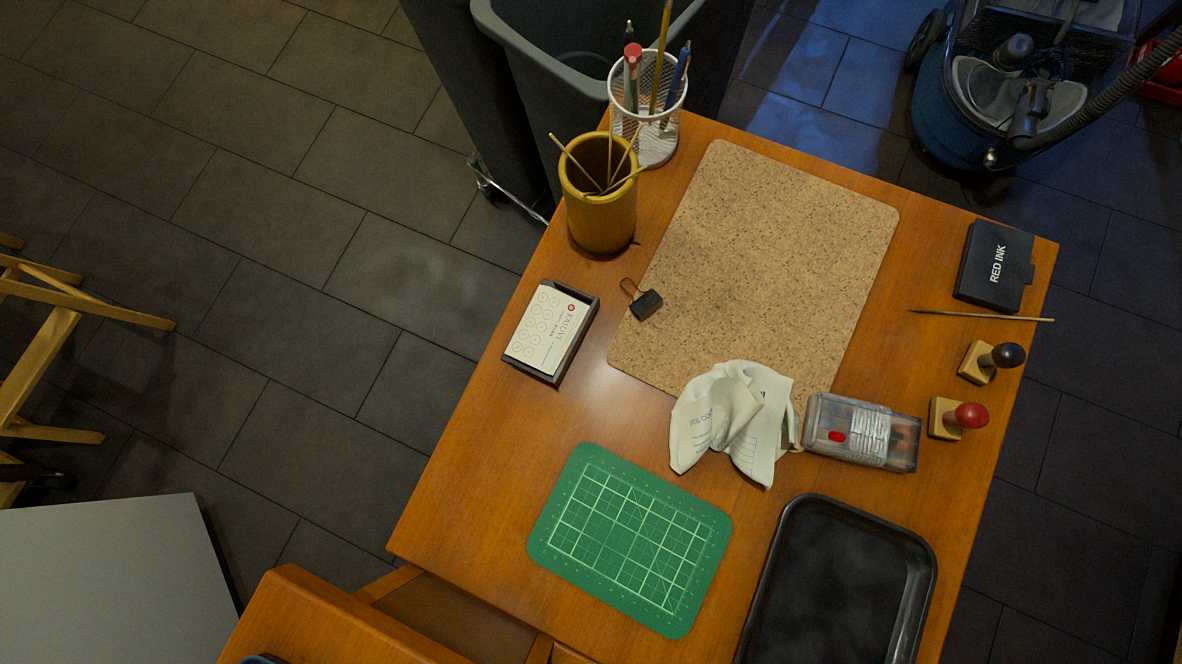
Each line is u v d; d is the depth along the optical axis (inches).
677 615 19.39
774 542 19.31
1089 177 60.43
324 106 68.10
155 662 42.29
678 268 22.37
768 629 19.16
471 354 59.57
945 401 20.12
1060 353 56.16
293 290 62.50
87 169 67.85
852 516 19.64
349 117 67.52
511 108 40.55
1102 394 54.99
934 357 21.13
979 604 51.19
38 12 74.16
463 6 29.28
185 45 71.49
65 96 70.63
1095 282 57.67
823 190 22.82
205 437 59.03
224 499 57.36
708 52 34.76
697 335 21.67
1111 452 53.67
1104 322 56.64
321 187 65.44
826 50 66.03
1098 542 51.87
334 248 63.46
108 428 59.87
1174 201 59.26
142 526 47.59
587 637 19.50
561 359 21.34
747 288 22.01
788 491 20.28
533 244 62.20
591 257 22.88
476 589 20.08
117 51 71.87
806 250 22.25
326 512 56.47
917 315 21.55
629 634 19.44
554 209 63.08
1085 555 51.67
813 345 21.32
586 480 20.65
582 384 21.64
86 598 40.06
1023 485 53.40
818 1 67.73
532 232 62.56
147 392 60.59
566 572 19.92
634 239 22.96
